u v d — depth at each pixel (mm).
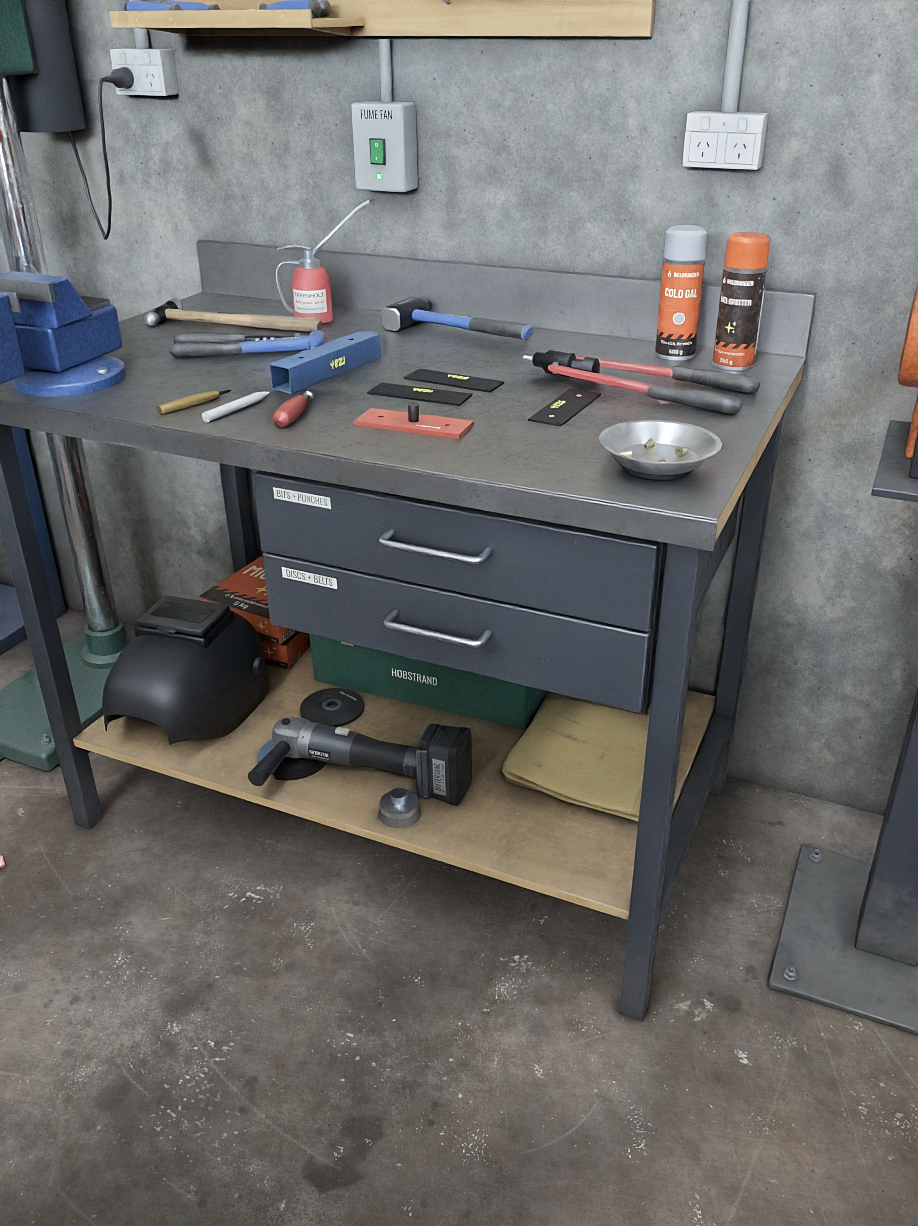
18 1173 1450
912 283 1611
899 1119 1509
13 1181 1440
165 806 2115
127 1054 1614
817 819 2066
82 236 2222
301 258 2003
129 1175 1446
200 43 1909
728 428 1422
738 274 1574
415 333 1849
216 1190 1427
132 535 2586
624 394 1550
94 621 2436
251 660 1994
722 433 1405
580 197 1757
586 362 1586
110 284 2251
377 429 1429
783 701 2047
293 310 1927
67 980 1738
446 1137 1491
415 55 1760
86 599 2408
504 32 1663
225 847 2010
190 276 2156
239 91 1921
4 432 1662
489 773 1856
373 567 1426
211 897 1897
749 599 1898
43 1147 1483
